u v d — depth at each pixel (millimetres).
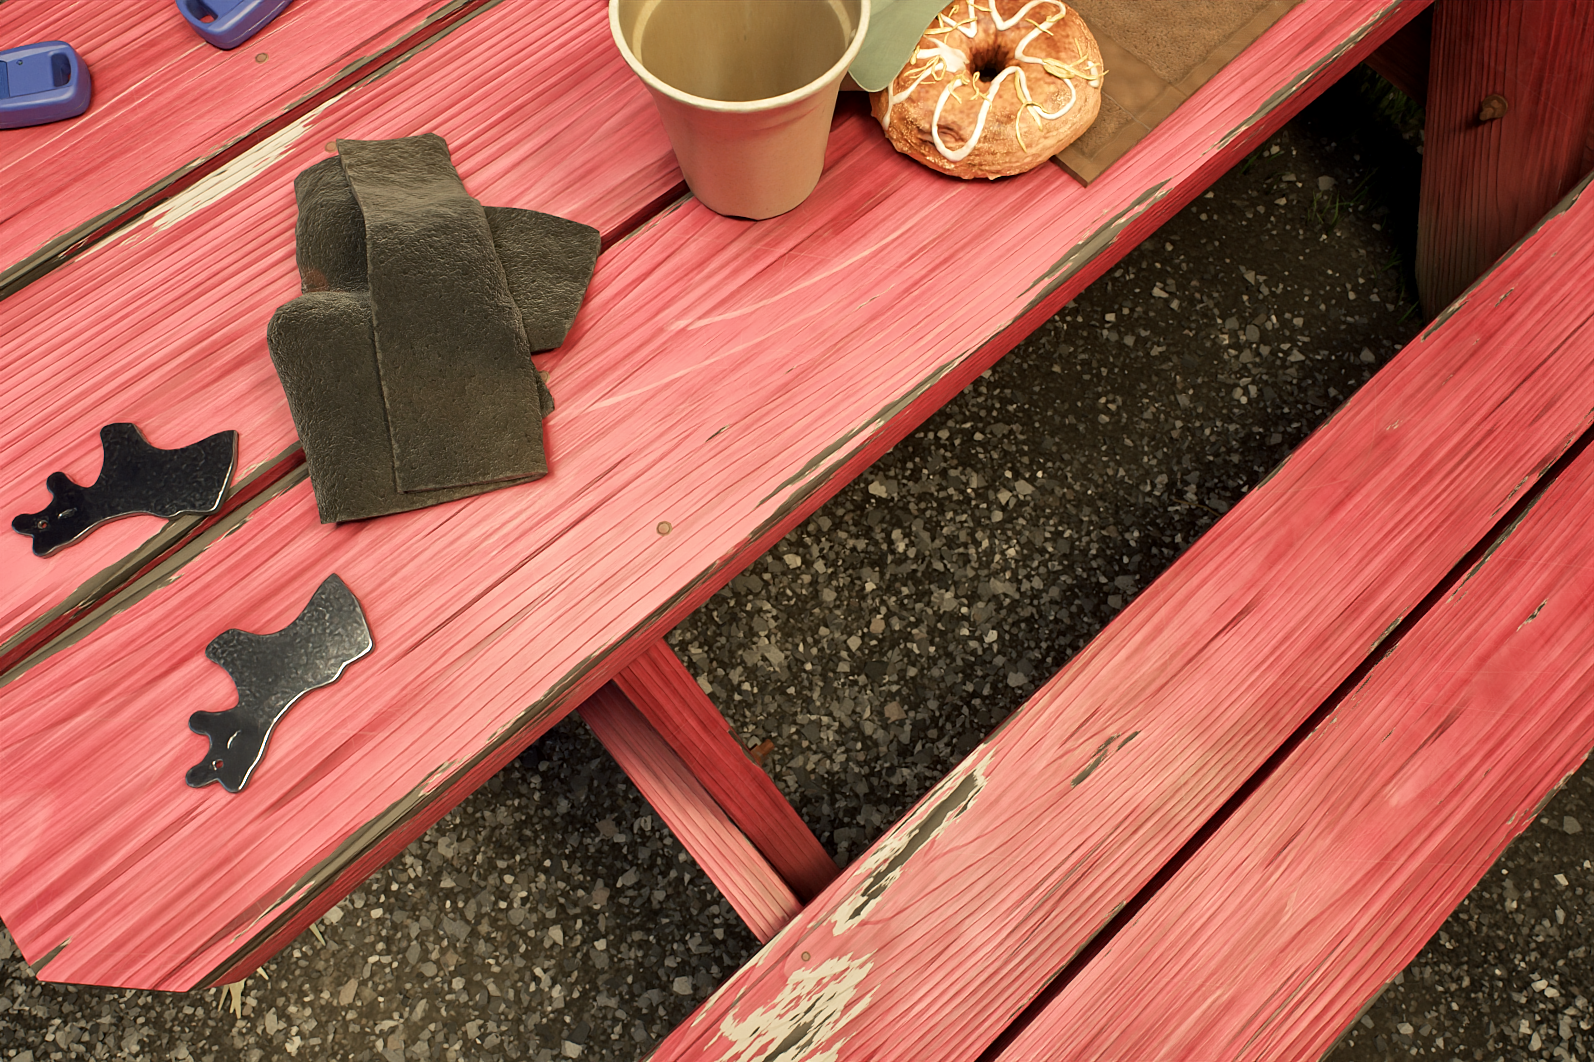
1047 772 680
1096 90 417
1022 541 1127
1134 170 438
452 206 393
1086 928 649
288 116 446
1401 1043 969
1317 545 735
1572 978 989
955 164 422
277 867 342
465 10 468
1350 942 647
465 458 379
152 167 433
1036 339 1215
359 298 386
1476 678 704
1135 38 457
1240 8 463
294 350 368
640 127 443
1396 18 485
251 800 349
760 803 692
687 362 406
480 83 450
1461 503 747
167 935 334
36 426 394
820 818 1031
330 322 372
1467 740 690
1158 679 702
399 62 453
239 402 398
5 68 433
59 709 358
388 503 377
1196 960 643
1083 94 415
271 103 445
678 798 710
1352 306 1234
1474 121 1011
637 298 415
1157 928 649
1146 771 681
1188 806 674
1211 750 686
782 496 387
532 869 1007
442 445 379
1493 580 727
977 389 1192
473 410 382
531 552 379
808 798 1038
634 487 388
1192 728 691
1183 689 700
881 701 1071
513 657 366
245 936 335
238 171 433
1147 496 1149
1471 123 1015
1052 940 646
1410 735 691
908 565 1117
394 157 423
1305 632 714
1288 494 748
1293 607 720
